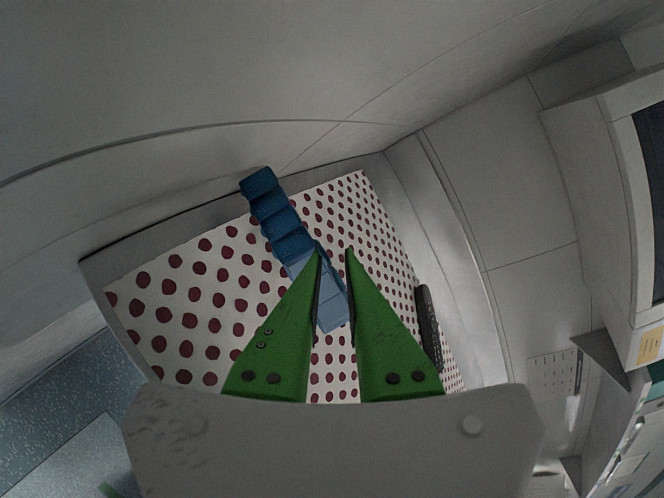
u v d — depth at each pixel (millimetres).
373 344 82
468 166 528
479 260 608
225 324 196
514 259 552
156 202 144
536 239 500
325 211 350
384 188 534
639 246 162
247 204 255
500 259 574
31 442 234
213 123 105
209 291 195
